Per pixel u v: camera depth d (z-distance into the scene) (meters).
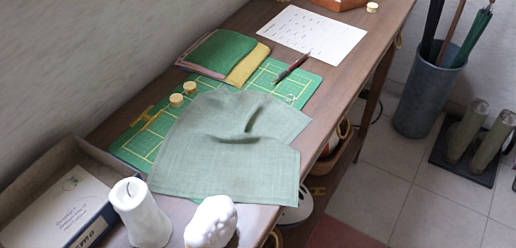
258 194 0.565
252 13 0.904
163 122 0.665
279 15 0.895
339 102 0.696
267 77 0.743
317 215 1.298
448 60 1.586
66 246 0.466
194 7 0.774
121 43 0.643
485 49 1.555
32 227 0.528
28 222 0.533
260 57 0.770
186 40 0.793
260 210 0.548
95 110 0.652
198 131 0.638
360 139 1.523
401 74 1.874
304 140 0.636
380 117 1.861
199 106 0.688
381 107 1.896
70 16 0.537
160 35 0.719
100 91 0.645
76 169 0.596
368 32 0.844
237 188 0.569
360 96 1.949
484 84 1.663
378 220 1.489
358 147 1.496
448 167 1.628
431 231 1.454
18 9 0.462
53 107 0.575
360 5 0.913
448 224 1.471
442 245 1.414
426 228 1.463
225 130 0.645
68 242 0.467
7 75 0.486
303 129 0.653
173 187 0.572
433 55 1.609
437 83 1.489
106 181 0.584
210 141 0.629
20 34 0.480
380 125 1.825
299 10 0.908
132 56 0.677
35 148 0.574
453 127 1.748
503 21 1.433
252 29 0.859
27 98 0.528
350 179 1.619
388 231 1.458
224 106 0.673
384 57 1.218
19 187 0.541
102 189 0.571
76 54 0.573
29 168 0.545
